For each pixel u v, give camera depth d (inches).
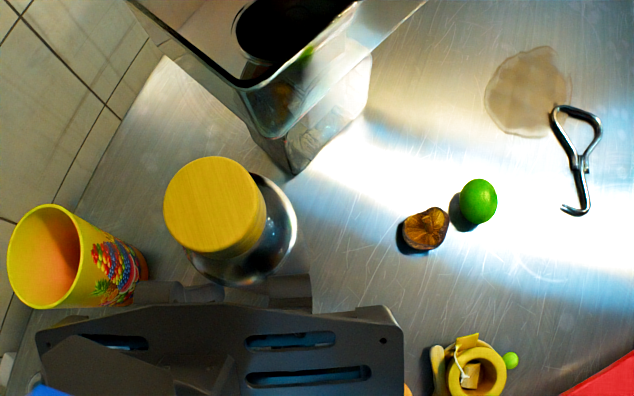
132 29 19.37
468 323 13.41
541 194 14.70
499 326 13.29
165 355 5.19
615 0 17.98
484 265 14.01
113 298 12.24
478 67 16.62
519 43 16.99
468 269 14.01
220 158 7.19
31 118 15.05
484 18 17.49
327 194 15.17
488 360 11.73
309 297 6.72
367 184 15.20
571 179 14.82
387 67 16.77
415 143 15.62
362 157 15.54
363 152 15.60
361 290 14.01
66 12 14.56
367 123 15.97
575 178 14.83
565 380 12.41
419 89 16.38
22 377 13.25
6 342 16.77
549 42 16.99
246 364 5.24
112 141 16.43
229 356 5.19
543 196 14.67
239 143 15.97
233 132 16.14
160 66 17.41
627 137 15.30
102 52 17.95
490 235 14.34
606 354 12.53
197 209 6.92
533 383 12.52
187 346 5.23
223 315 5.21
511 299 13.56
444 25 17.40
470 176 15.09
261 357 5.24
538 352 12.86
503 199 14.73
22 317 17.81
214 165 7.15
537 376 12.58
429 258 14.22
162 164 15.88
